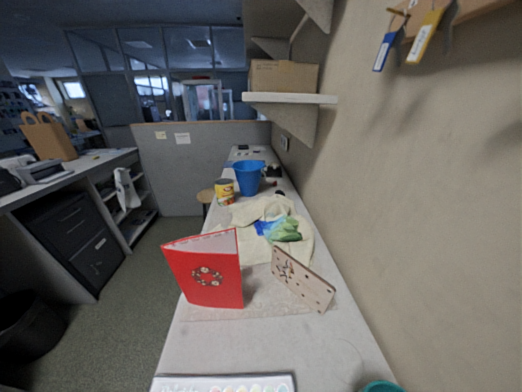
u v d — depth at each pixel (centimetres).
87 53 450.2
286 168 106.2
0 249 77.3
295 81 47.1
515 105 12.3
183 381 21.8
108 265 125.2
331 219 48.0
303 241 45.9
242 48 469.4
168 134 155.7
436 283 19.2
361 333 28.6
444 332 18.0
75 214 102.5
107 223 130.2
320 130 53.2
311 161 62.6
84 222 108.6
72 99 780.3
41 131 108.2
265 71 45.0
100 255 118.5
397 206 25.1
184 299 34.0
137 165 170.7
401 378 23.5
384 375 23.4
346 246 40.2
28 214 84.3
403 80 22.7
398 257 25.0
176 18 294.5
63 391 71.6
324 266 42.0
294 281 33.9
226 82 378.7
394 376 24.8
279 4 50.3
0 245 75.9
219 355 25.9
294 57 77.1
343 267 41.5
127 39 375.9
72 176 95.2
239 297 29.9
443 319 18.2
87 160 124.1
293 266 32.3
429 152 19.8
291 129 52.6
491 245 14.2
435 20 14.0
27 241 75.8
